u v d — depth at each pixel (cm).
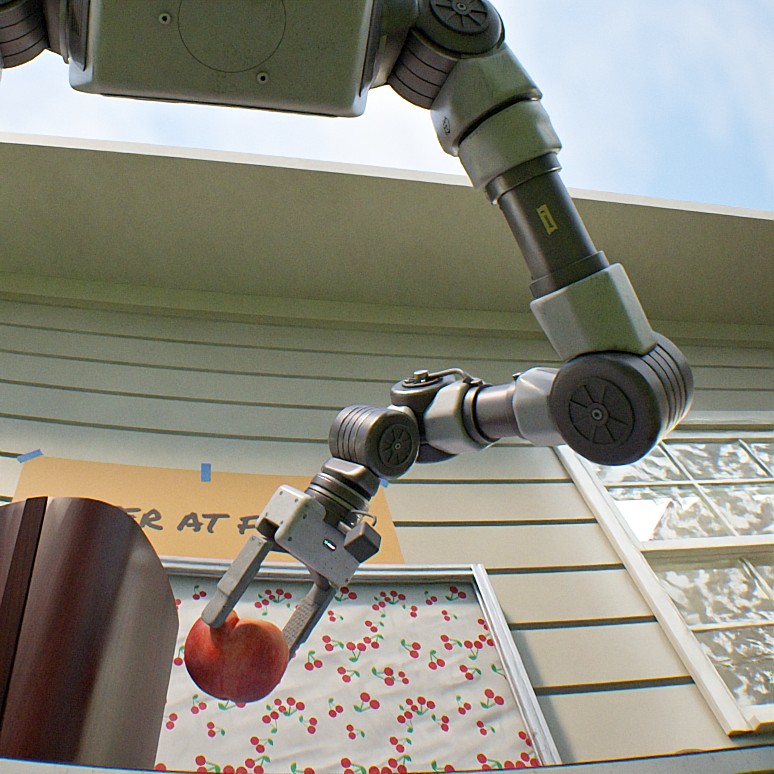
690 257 254.7
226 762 98.0
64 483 159.2
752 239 252.2
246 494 162.5
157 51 47.3
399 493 166.3
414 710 108.5
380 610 128.8
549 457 181.7
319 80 48.2
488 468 176.6
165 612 73.7
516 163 55.7
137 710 59.9
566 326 52.7
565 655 122.9
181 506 156.7
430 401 67.8
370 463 63.5
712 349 245.0
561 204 55.2
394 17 58.5
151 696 64.2
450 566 137.0
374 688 112.3
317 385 207.8
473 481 171.5
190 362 213.1
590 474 173.7
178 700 107.5
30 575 62.5
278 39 47.1
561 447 183.0
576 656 122.6
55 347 212.2
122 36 46.9
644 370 48.5
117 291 249.1
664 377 48.9
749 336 257.3
